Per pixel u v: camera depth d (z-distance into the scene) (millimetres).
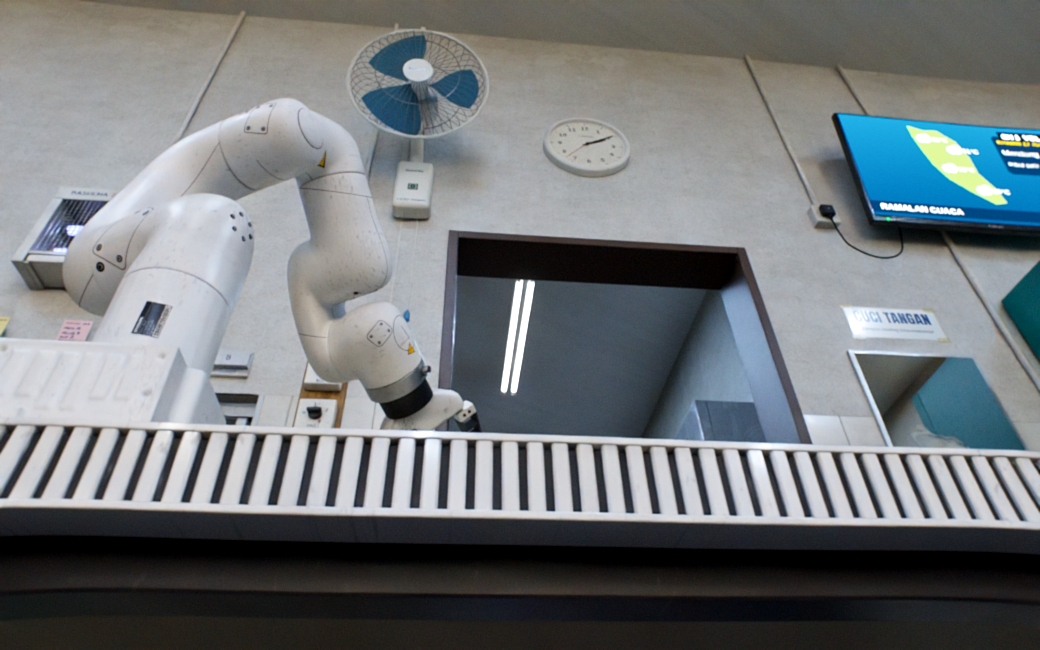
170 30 2743
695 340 4412
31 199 2033
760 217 2347
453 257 2046
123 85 2462
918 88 3096
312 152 708
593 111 2676
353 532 314
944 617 370
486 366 4782
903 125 2530
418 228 2130
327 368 785
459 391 5004
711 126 2693
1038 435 1851
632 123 2649
